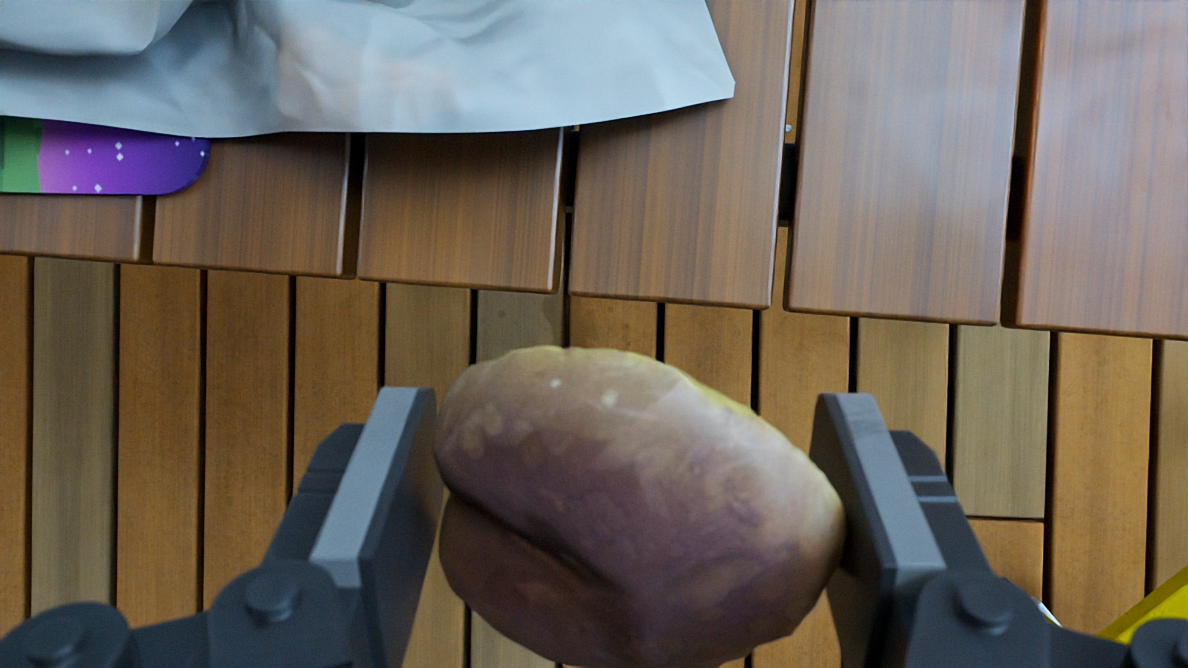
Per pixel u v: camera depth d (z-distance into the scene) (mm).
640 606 114
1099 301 269
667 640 117
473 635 1022
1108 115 268
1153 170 267
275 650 88
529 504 113
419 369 1021
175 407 1045
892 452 118
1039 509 970
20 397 1060
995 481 974
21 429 1061
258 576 97
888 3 272
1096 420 964
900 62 272
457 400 116
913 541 104
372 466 115
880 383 981
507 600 125
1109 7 267
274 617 91
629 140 279
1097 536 966
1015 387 970
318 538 103
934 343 976
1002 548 974
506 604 126
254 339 1036
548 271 282
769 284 277
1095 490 965
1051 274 270
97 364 1052
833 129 274
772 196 276
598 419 105
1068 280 269
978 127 271
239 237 290
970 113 271
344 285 1027
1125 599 965
